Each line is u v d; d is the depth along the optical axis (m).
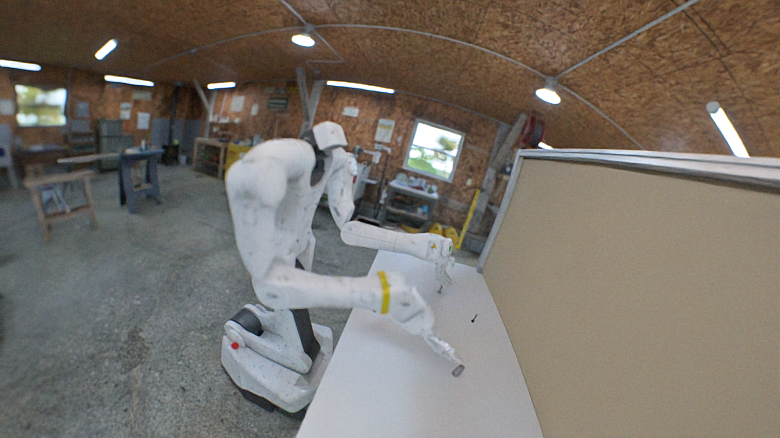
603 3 0.334
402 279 0.552
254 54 2.159
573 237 0.605
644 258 0.280
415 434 0.360
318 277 0.493
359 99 3.700
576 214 0.612
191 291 1.242
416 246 0.789
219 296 1.362
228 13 1.000
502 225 1.289
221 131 4.222
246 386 0.687
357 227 0.781
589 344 0.368
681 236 0.183
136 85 2.267
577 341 0.419
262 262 0.409
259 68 2.873
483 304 1.034
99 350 0.376
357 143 3.961
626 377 0.208
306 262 0.755
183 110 4.176
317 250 2.621
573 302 0.508
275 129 4.040
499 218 1.299
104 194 1.567
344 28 1.490
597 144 1.963
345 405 0.412
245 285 1.621
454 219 4.085
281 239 0.595
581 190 0.600
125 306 0.721
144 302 0.865
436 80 2.515
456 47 1.470
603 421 0.194
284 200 0.562
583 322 0.429
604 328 0.341
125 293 0.797
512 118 2.907
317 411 0.372
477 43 1.279
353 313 0.779
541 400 0.423
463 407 0.454
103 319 0.523
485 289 1.192
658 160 0.239
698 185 0.146
